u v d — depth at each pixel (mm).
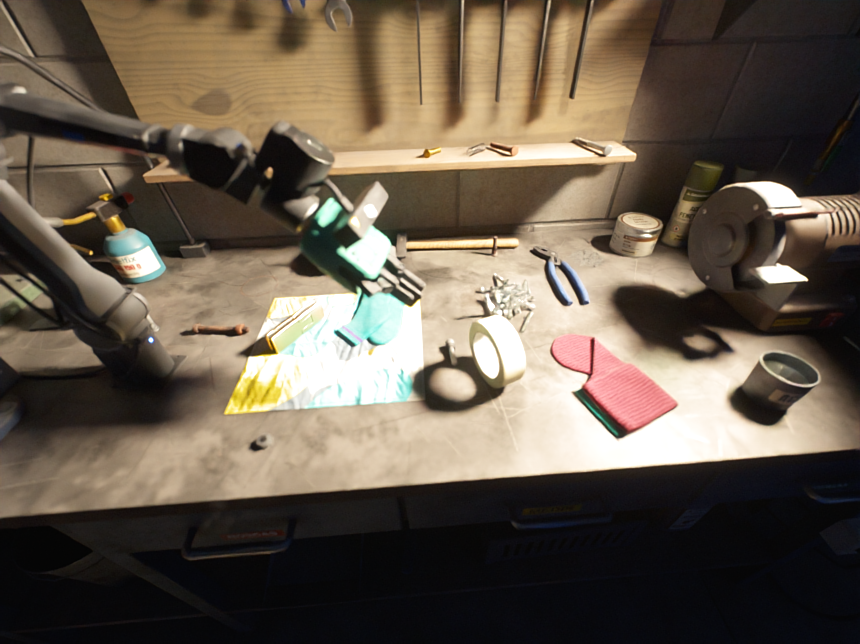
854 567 811
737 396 590
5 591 1153
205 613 916
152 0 659
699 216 707
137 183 879
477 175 924
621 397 576
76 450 540
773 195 575
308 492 486
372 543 1030
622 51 759
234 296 826
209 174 421
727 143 917
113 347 559
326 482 496
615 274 863
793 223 613
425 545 1023
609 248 955
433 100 791
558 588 1131
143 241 845
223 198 916
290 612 1099
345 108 789
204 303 808
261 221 962
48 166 844
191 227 958
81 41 705
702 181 845
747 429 545
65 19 683
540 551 970
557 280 822
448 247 954
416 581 959
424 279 863
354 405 592
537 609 1093
